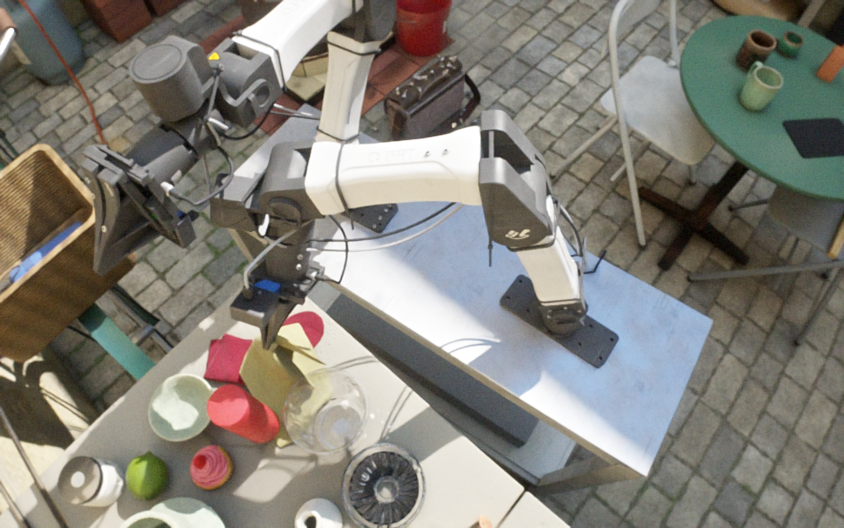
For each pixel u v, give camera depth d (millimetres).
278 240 573
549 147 2133
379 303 879
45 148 966
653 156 2100
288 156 535
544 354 833
